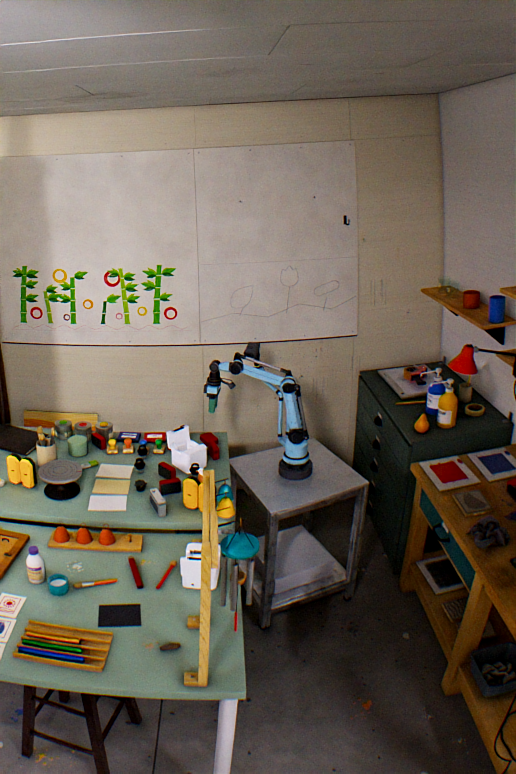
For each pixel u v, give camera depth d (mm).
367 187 3146
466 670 1205
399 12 1127
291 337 3156
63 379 3347
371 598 1937
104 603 1358
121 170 3356
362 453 2822
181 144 3318
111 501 1902
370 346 3086
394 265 3095
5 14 1062
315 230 3172
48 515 1809
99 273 3343
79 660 1090
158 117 3346
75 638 1176
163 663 1089
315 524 2641
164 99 2881
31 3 998
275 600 1920
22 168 3444
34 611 1317
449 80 2446
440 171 3082
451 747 982
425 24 1238
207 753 1208
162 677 1036
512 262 2231
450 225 2965
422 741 1053
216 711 1417
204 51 1556
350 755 1083
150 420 3254
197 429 3209
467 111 2717
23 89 2216
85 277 3354
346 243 3140
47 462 2059
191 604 1333
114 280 3327
